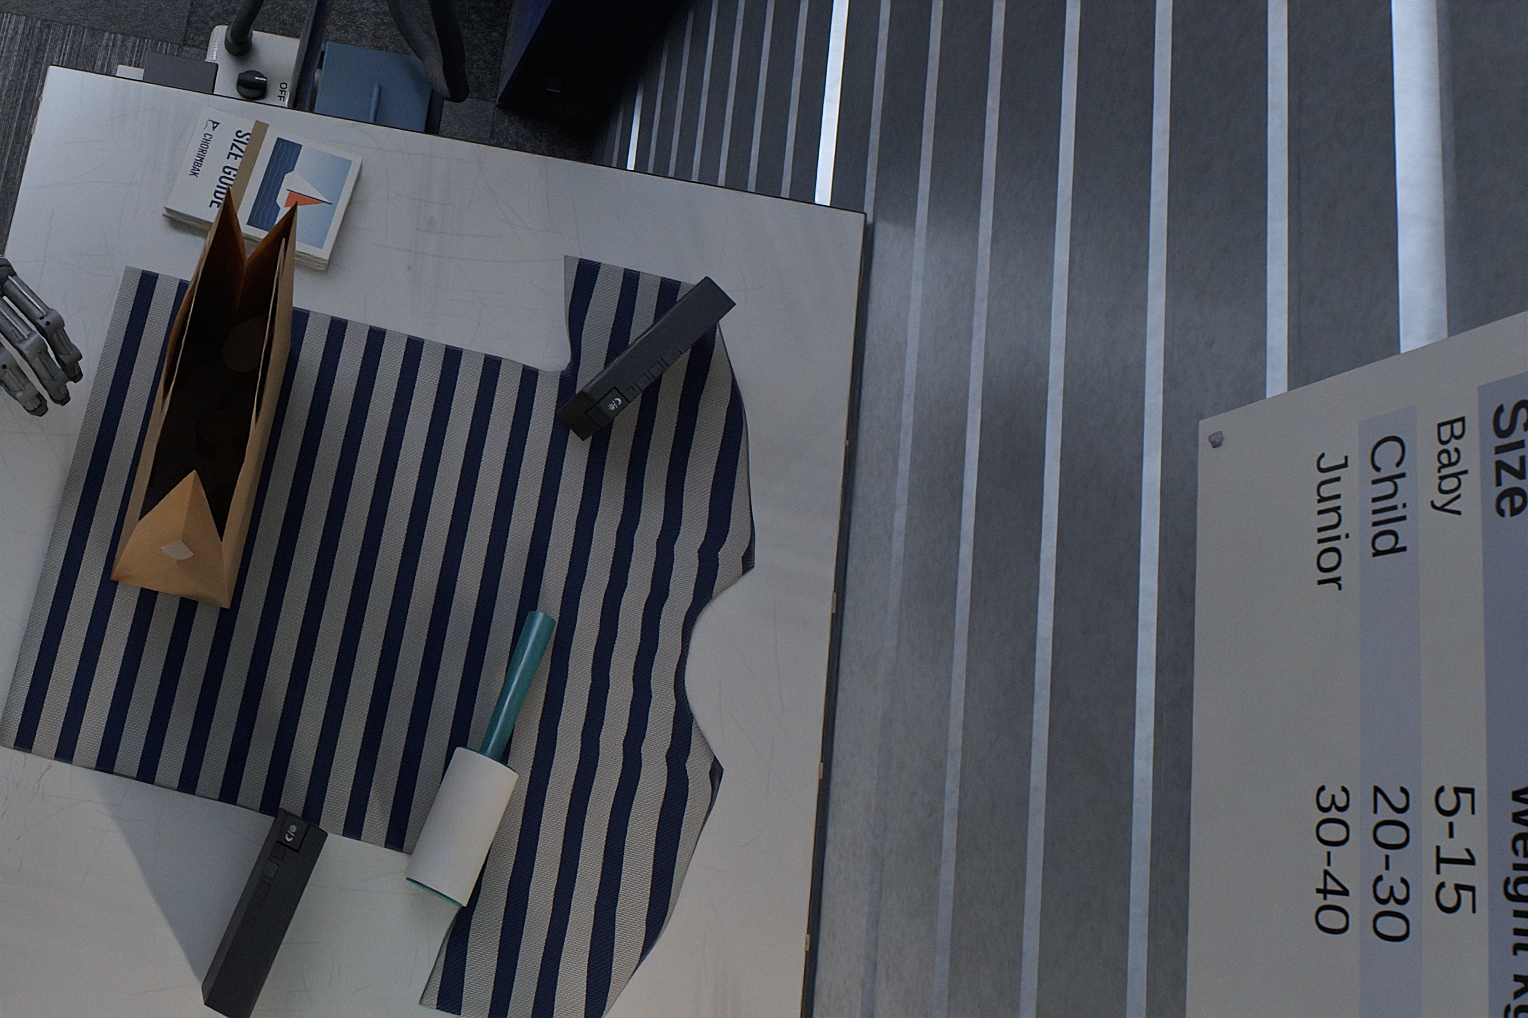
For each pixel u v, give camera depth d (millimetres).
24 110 2152
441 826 990
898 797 942
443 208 1151
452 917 1020
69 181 1156
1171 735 703
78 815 1036
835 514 1091
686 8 1793
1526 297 552
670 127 1760
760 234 1146
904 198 1099
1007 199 950
